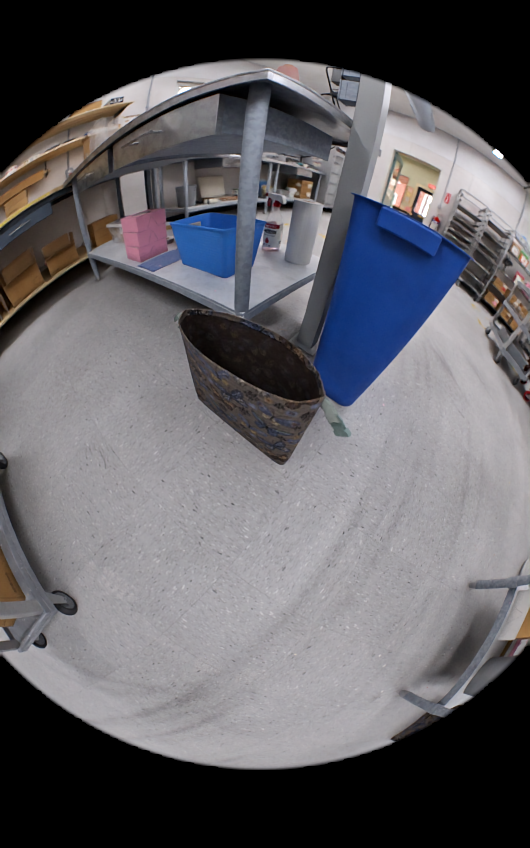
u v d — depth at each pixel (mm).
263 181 2112
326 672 312
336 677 295
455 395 881
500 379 1097
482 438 767
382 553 522
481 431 789
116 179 894
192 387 746
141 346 825
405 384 858
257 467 633
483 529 533
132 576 434
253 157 211
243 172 243
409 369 912
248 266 449
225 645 365
